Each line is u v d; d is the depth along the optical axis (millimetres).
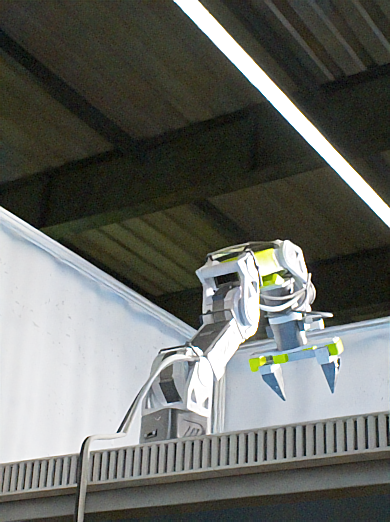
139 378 2463
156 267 10839
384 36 7299
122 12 7185
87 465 1294
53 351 2216
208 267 1688
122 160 8763
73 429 2221
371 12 7076
